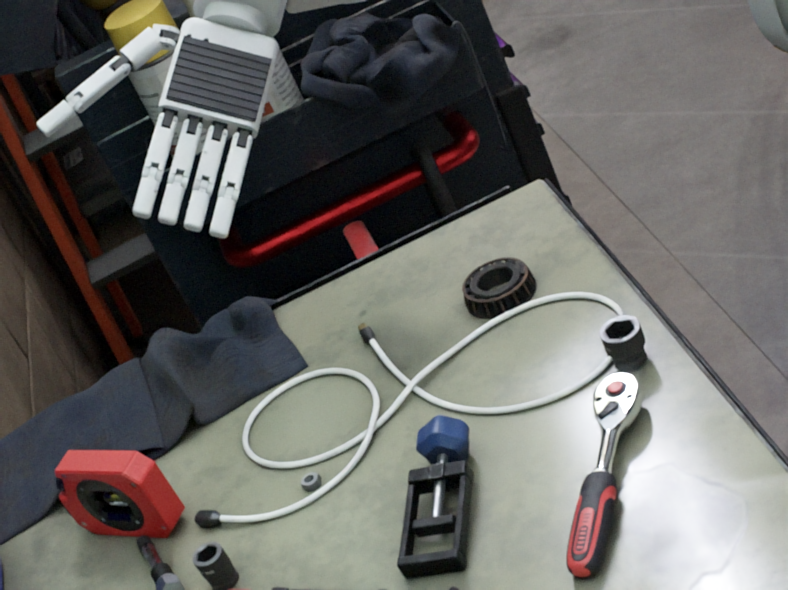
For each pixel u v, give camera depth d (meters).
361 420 1.008
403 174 1.433
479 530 0.871
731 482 0.819
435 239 1.167
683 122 3.005
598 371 0.944
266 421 1.051
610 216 2.821
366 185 1.515
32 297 2.671
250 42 1.062
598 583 0.797
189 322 3.124
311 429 1.022
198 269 1.510
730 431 0.854
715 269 2.549
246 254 1.430
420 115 1.374
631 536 0.815
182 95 1.032
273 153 1.352
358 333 1.099
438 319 1.073
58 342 2.708
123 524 0.990
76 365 2.767
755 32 3.207
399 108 1.324
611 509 0.823
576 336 0.991
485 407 0.966
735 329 2.393
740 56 3.143
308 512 0.948
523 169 1.555
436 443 0.906
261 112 1.053
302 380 1.073
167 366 1.095
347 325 1.114
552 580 0.813
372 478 0.951
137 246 2.816
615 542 0.817
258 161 1.352
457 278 1.108
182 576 0.942
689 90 3.106
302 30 1.409
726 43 3.216
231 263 1.446
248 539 0.948
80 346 2.894
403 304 1.108
